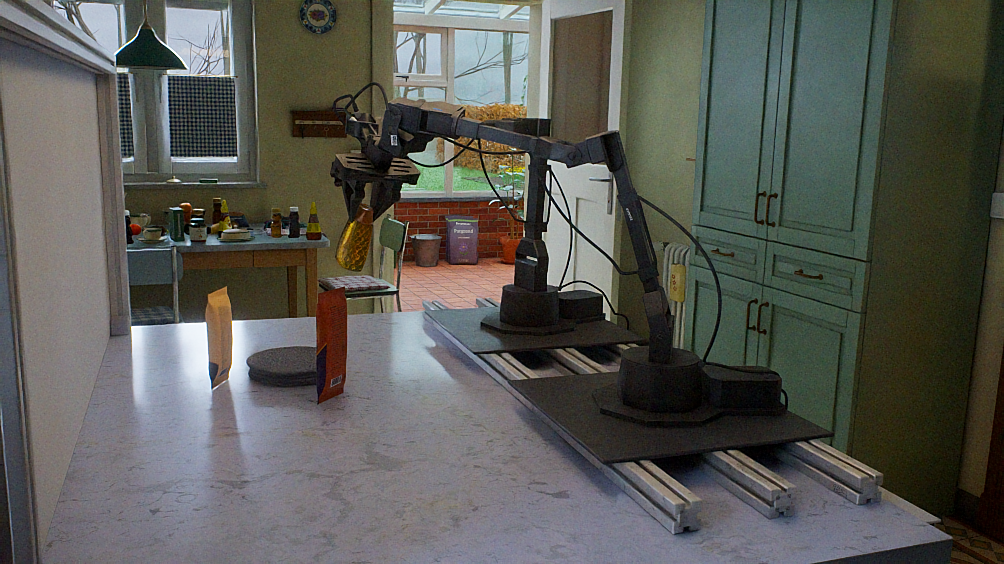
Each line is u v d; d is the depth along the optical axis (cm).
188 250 402.8
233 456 129.5
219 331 158.3
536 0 530.1
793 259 316.0
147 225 458.1
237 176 496.8
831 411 300.6
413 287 710.0
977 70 284.4
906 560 107.2
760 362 334.5
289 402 154.0
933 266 293.1
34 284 103.6
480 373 173.9
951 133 285.3
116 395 155.6
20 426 71.0
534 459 131.1
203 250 405.2
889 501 120.1
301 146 493.8
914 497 310.1
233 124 488.2
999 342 299.3
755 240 333.7
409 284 722.3
